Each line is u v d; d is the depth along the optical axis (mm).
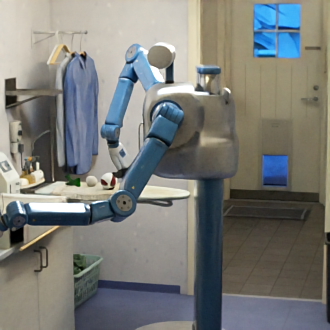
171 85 4091
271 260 6861
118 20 5849
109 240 6110
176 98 4047
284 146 8939
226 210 8577
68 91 5462
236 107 9018
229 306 5773
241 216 8337
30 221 3567
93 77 5827
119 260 6115
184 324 4581
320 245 7298
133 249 6076
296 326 5381
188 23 5724
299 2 8693
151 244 6038
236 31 8895
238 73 8958
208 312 4236
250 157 9064
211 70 4063
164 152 3864
